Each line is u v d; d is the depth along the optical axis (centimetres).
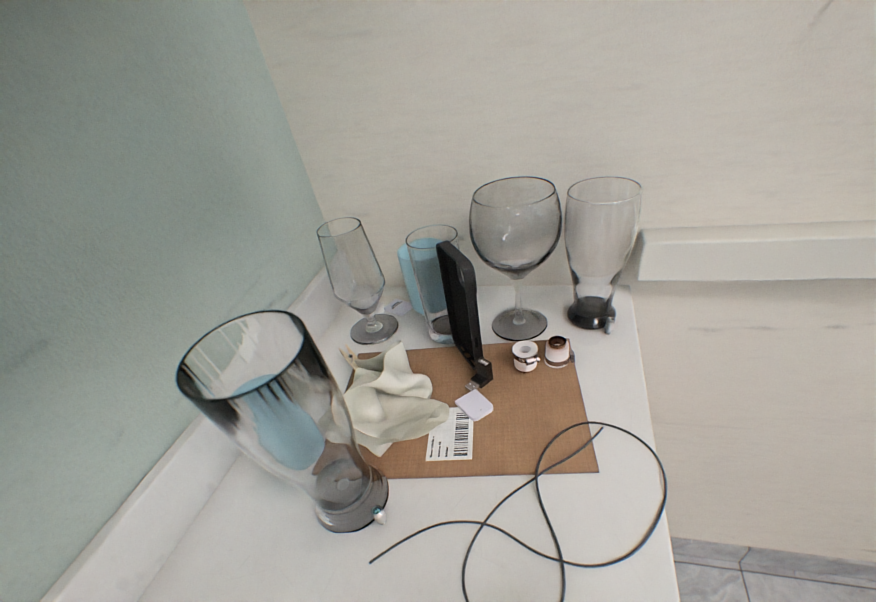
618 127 49.6
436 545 37.5
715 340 67.6
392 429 41.2
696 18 41.8
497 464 42.5
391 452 45.4
